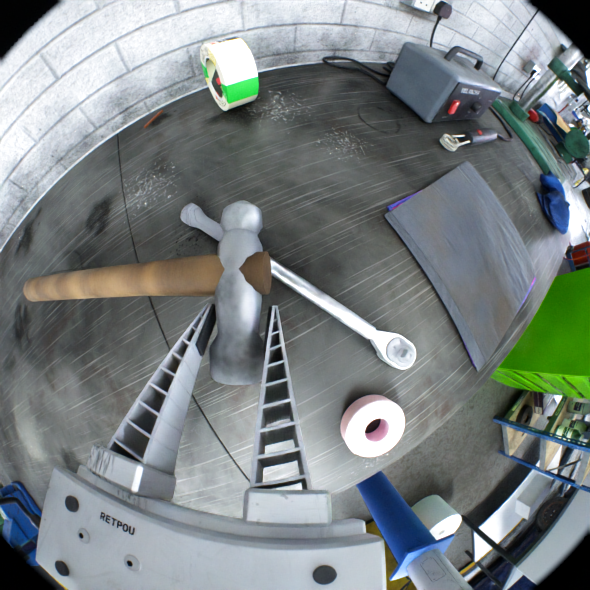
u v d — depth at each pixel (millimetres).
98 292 127
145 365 216
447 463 1020
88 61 108
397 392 228
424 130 298
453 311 242
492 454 1033
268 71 302
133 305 225
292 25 220
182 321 226
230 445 209
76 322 214
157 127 267
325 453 213
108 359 212
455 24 184
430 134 297
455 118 288
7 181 145
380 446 193
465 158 296
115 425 199
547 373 503
